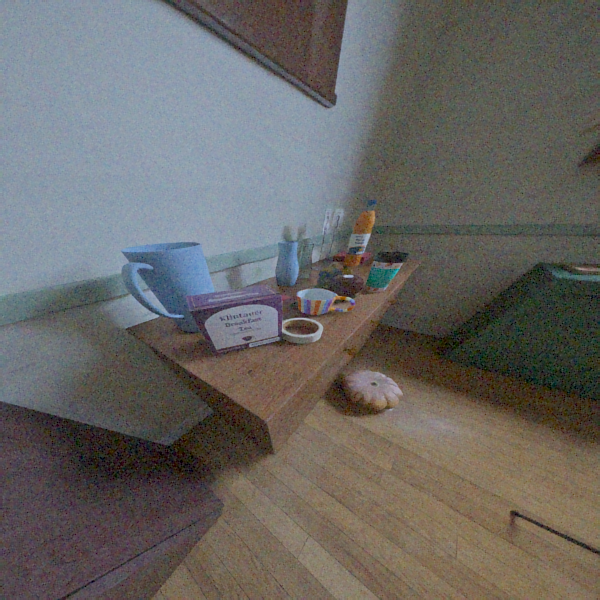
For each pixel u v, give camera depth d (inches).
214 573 22.70
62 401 17.78
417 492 28.41
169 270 11.19
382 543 24.21
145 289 17.33
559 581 21.25
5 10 7.82
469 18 27.40
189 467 32.04
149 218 15.13
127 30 10.06
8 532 7.51
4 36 8.06
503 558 22.79
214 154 16.05
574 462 30.87
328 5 15.71
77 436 16.71
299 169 23.64
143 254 10.23
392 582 21.64
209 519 20.71
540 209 35.09
